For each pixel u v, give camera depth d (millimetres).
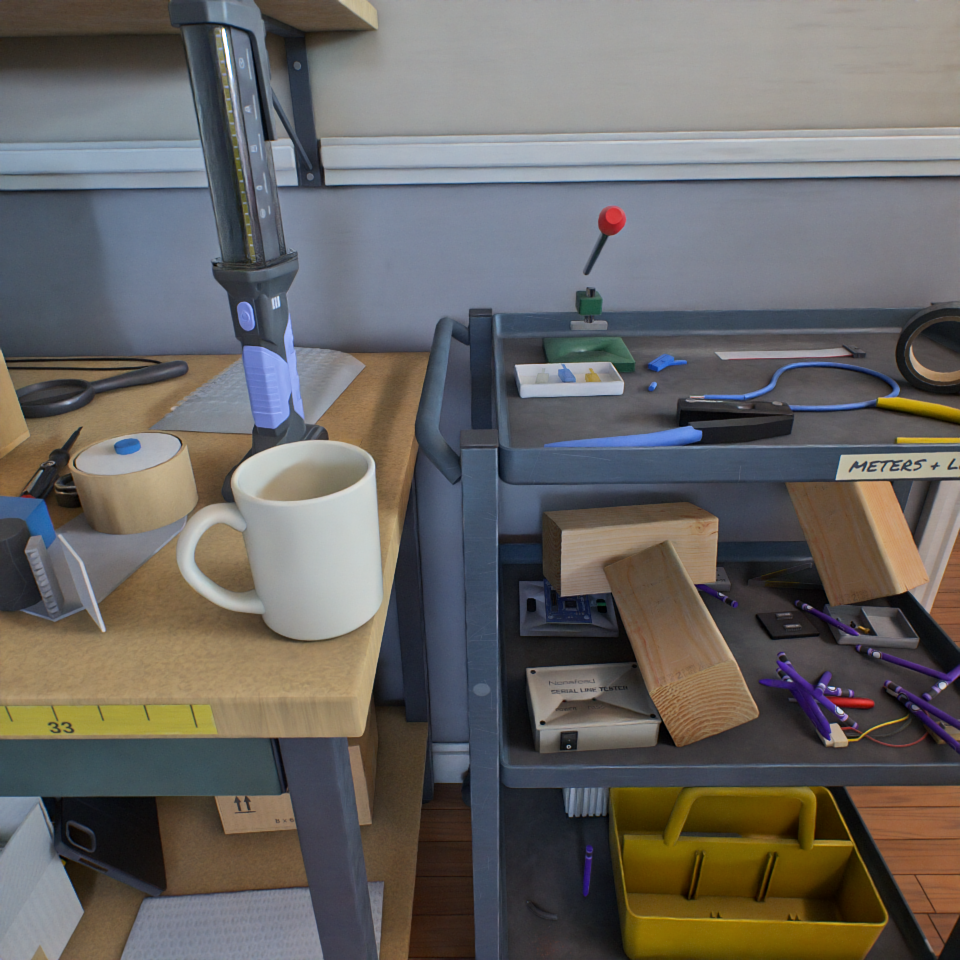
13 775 473
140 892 892
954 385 655
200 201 825
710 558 892
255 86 464
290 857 931
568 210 828
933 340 814
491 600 566
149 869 884
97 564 483
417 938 1029
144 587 462
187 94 775
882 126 785
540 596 919
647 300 876
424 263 857
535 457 509
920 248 845
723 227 836
